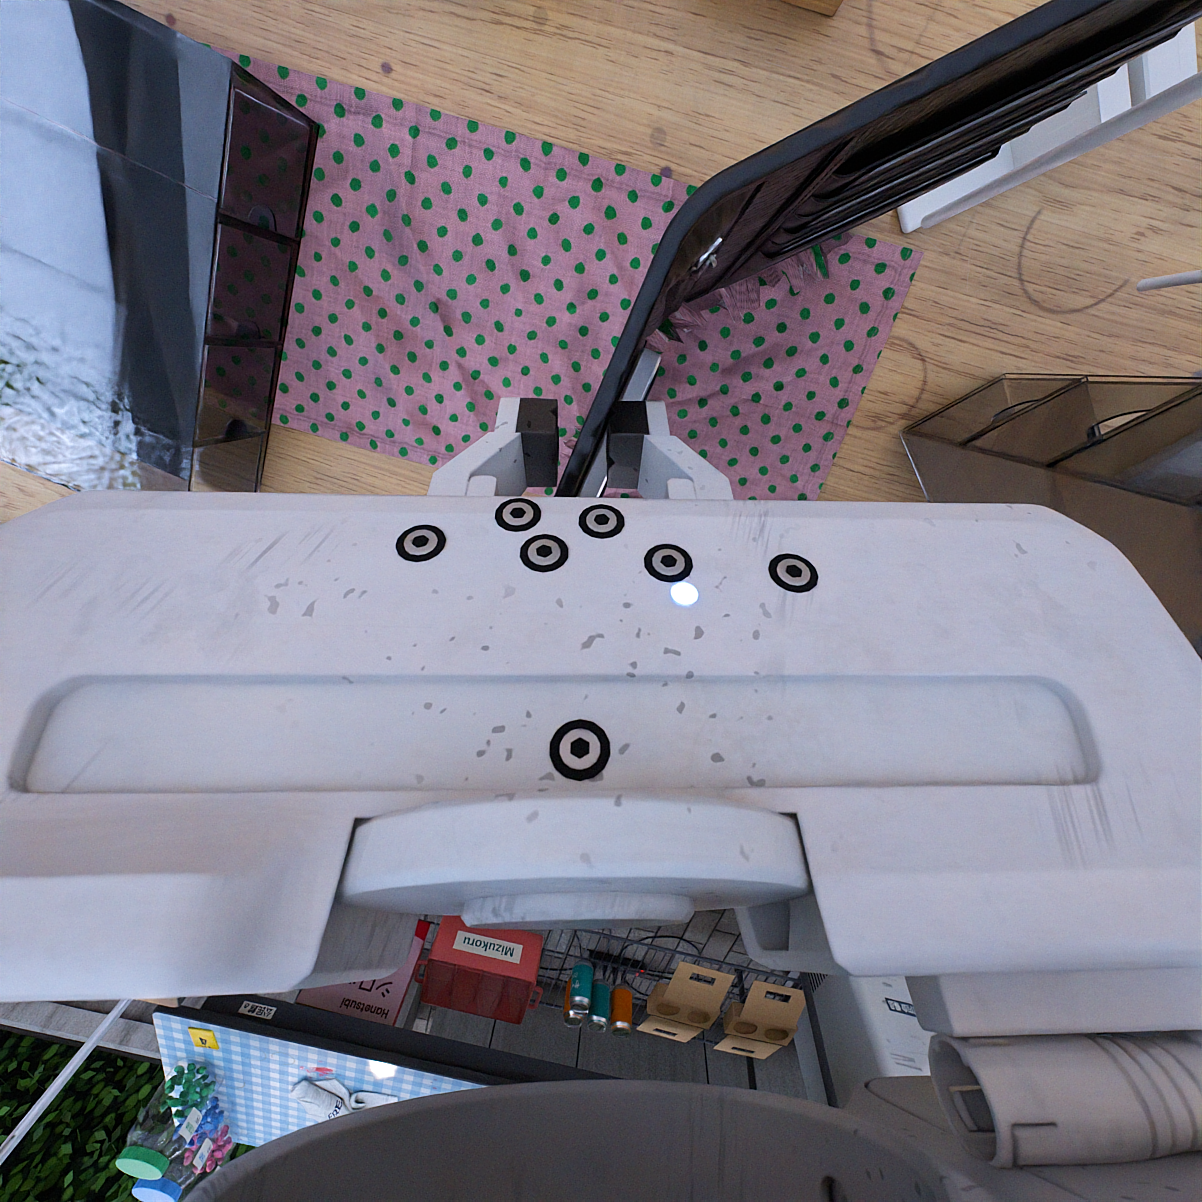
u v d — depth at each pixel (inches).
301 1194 2.39
